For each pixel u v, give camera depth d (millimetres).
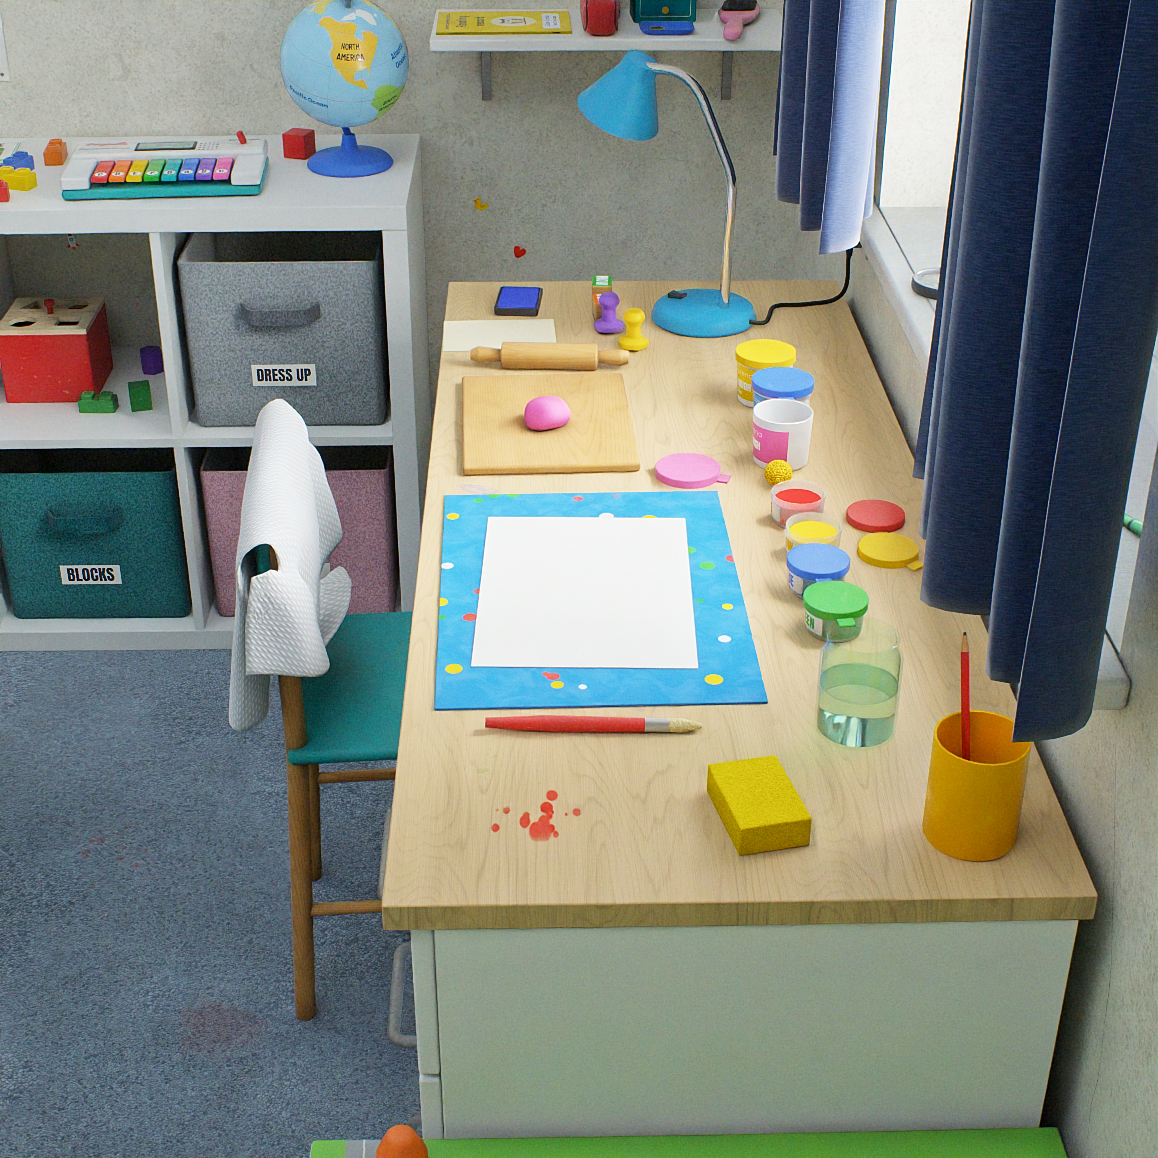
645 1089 1484
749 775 1477
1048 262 1166
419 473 2935
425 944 1409
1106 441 1142
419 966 1420
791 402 2048
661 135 3034
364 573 3034
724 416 2159
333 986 2338
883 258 2177
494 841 1446
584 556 1848
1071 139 1123
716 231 3120
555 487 1994
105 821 2641
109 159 2770
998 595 1286
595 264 3145
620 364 2269
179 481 2900
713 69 2981
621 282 2555
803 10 2160
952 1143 1481
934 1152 1473
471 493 1980
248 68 2962
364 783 2725
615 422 2114
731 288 2535
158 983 2340
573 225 3109
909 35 2240
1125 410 1137
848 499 1970
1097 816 1454
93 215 2675
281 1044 2245
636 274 3156
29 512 2960
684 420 2148
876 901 1385
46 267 3124
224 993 2325
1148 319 1110
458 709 1609
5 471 3022
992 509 1351
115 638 3041
